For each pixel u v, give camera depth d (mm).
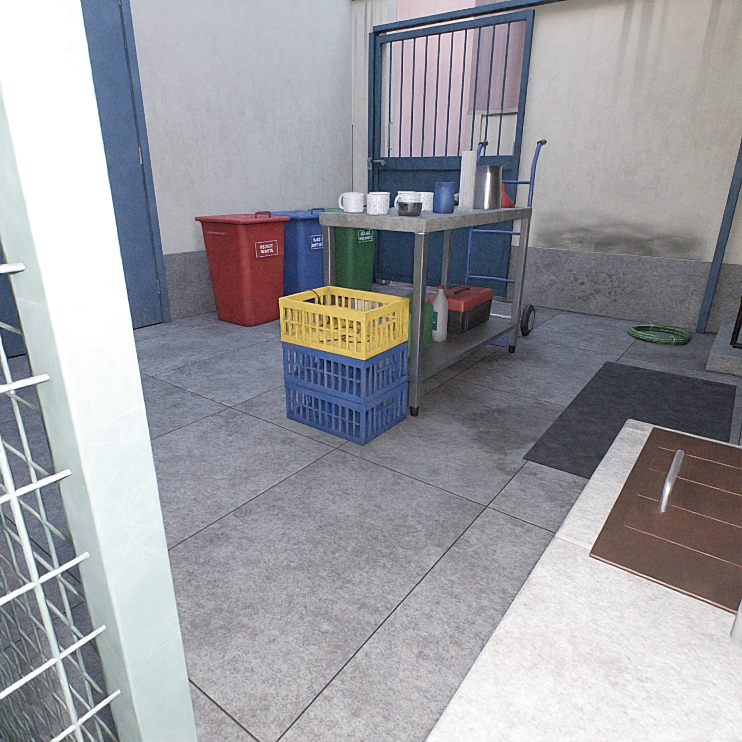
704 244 3317
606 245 3659
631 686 537
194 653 1090
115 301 237
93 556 268
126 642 283
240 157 3737
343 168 4641
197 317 3665
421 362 2104
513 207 2655
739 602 635
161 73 3148
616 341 3214
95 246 225
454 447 1933
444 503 1600
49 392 241
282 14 3761
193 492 1643
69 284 220
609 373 2669
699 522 782
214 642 1116
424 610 1204
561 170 3696
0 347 328
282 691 1012
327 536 1449
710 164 3185
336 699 997
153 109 3157
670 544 735
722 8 2954
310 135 4236
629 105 3347
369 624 1165
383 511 1559
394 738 929
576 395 2407
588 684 539
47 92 198
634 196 3473
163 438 1978
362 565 1342
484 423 2124
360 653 1094
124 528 267
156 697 310
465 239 4221
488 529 1484
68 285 219
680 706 517
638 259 3559
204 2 3270
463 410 2241
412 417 2171
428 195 2315
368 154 4500
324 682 1031
